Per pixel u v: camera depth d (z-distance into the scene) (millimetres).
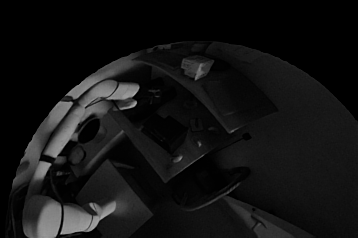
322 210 514
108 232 883
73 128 169
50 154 147
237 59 182
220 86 286
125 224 885
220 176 1702
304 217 702
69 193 1222
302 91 162
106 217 851
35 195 155
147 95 343
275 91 262
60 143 157
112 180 786
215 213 1855
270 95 301
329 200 432
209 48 134
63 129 137
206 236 1934
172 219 1808
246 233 1848
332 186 371
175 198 1734
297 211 740
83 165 1082
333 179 345
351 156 190
